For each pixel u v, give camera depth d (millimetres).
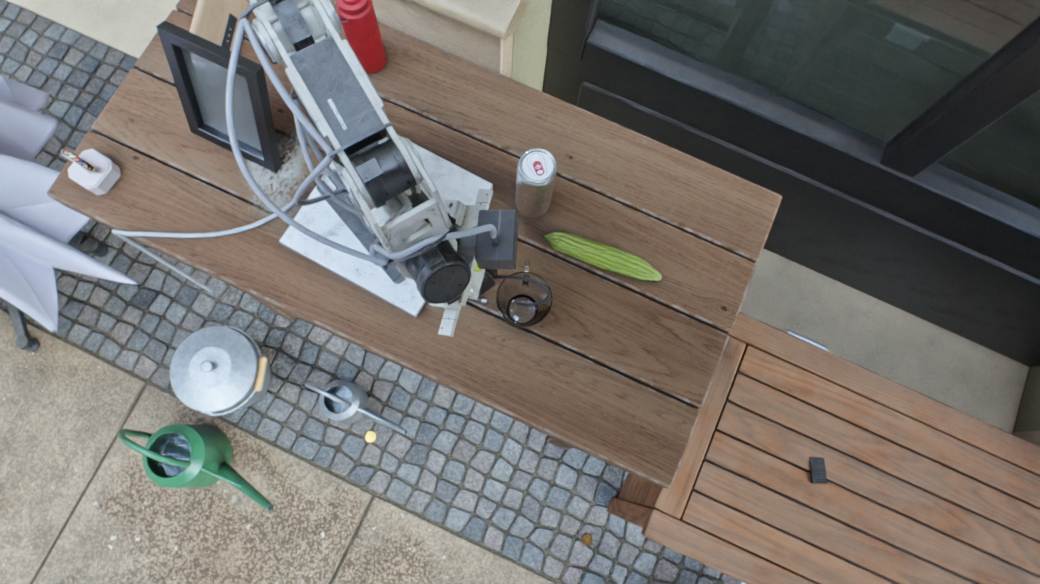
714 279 1101
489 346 1060
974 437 1413
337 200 901
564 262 1099
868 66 1983
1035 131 1952
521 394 1044
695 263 1106
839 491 1378
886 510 1372
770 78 1960
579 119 1163
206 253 1080
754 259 1114
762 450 1404
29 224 1616
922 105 1958
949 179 1471
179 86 1034
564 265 1097
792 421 1410
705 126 1638
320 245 1072
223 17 1137
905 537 1360
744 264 1109
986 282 1700
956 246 1620
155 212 1093
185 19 1183
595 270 1098
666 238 1115
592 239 1110
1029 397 1980
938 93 1970
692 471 1375
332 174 897
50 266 1750
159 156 1118
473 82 1173
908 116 1947
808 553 1346
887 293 2003
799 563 1341
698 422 1400
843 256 1902
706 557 1335
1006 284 1668
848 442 1403
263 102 982
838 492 1377
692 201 1133
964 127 1263
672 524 1349
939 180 1469
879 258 1826
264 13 767
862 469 1391
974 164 1917
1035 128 1955
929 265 1747
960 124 1260
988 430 1418
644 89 1609
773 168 1659
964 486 1389
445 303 853
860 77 1973
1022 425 1958
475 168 1133
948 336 2048
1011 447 1411
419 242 735
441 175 1109
